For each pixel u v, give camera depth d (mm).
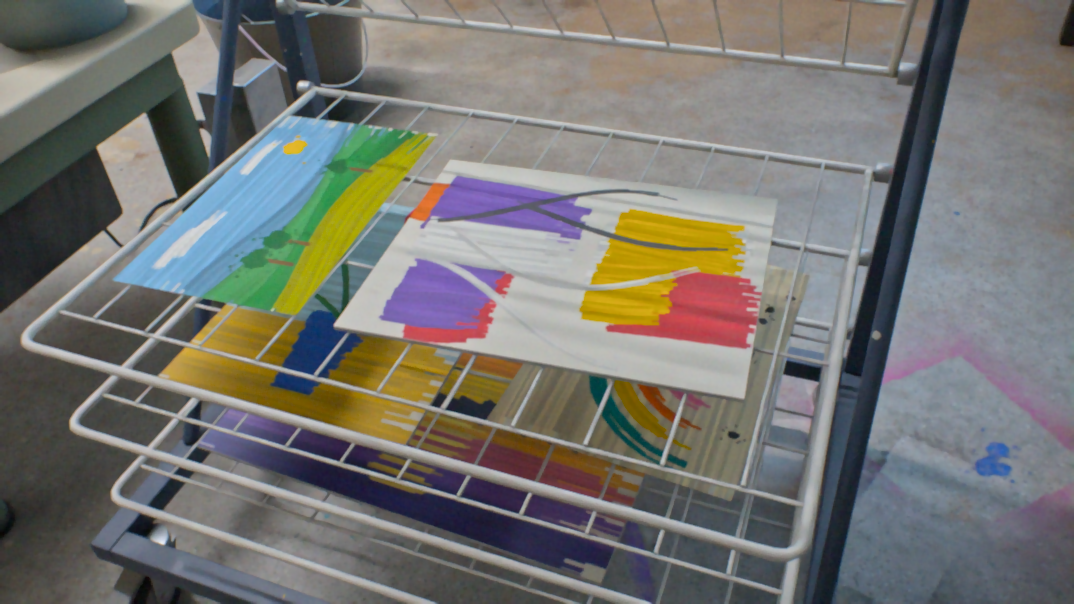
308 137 876
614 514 520
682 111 1675
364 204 778
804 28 1932
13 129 879
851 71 735
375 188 798
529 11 2078
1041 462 1008
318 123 897
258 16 1757
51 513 1022
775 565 924
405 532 628
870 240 1341
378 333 642
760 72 1782
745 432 682
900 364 1138
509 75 1827
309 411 716
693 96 1718
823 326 911
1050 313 1198
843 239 1346
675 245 705
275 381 745
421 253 714
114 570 959
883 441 1043
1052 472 997
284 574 945
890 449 1034
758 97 1702
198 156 1183
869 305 896
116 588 856
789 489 997
